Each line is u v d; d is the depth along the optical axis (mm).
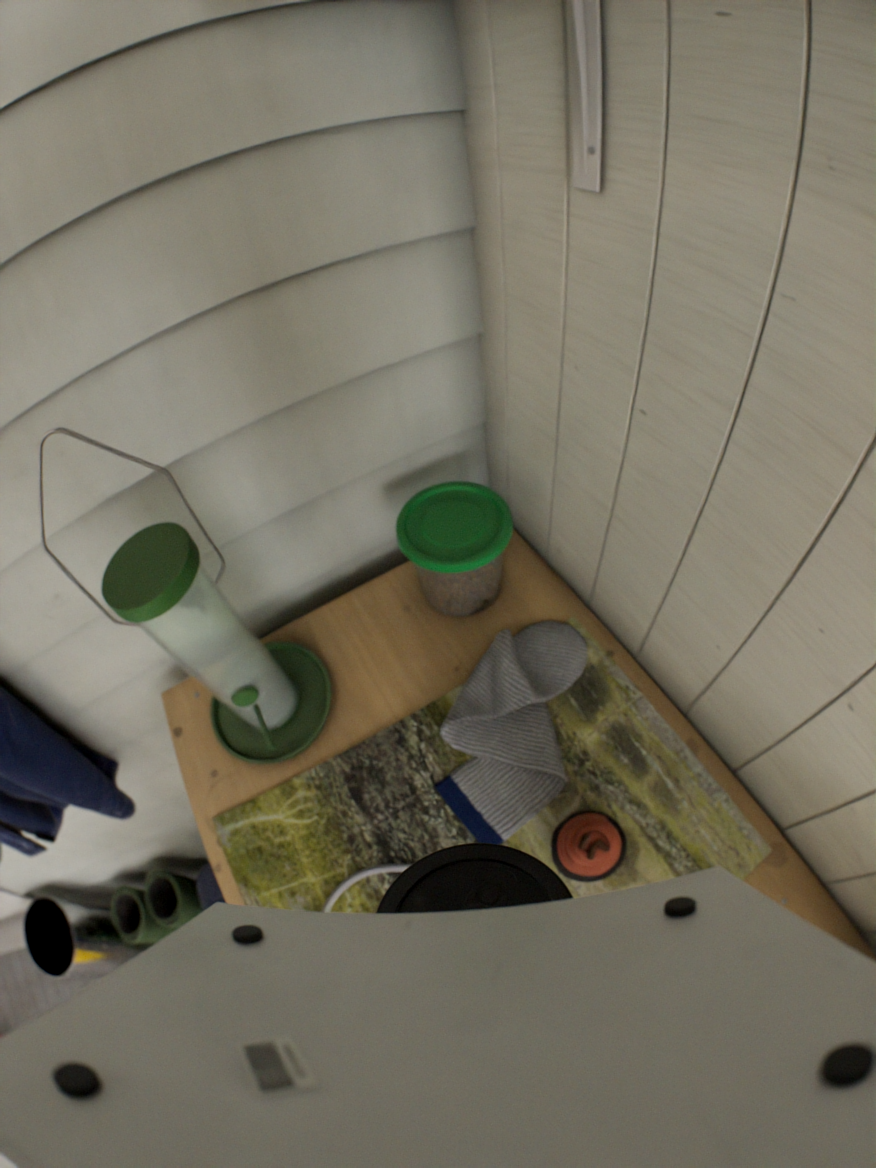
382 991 56
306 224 306
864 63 68
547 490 517
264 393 391
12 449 281
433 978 59
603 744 452
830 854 316
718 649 377
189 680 528
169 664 546
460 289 423
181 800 773
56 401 286
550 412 439
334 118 248
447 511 506
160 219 244
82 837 664
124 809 532
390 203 326
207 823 424
